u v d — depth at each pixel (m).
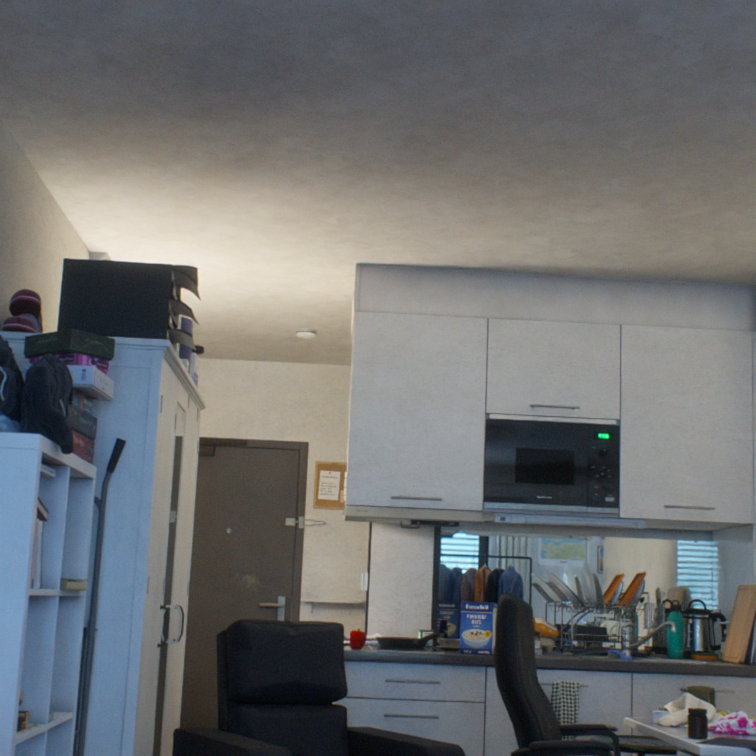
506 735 4.948
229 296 6.223
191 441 4.913
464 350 5.461
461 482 5.358
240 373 7.883
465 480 5.360
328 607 7.654
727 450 5.442
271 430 7.829
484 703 4.966
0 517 2.975
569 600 5.608
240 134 4.030
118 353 3.950
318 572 7.688
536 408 5.432
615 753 4.217
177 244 5.333
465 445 5.387
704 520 5.382
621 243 5.047
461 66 3.451
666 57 3.341
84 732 3.690
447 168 4.263
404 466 5.358
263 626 4.560
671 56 3.334
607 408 5.448
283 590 7.654
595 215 4.703
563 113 3.748
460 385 5.433
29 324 3.918
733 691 4.980
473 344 5.468
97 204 4.826
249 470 7.774
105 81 3.655
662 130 3.848
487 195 4.526
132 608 3.812
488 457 5.383
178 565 4.682
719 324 5.553
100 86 3.692
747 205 4.516
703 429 5.453
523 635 4.109
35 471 2.998
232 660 4.499
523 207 4.645
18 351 3.935
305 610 7.644
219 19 3.230
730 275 5.453
